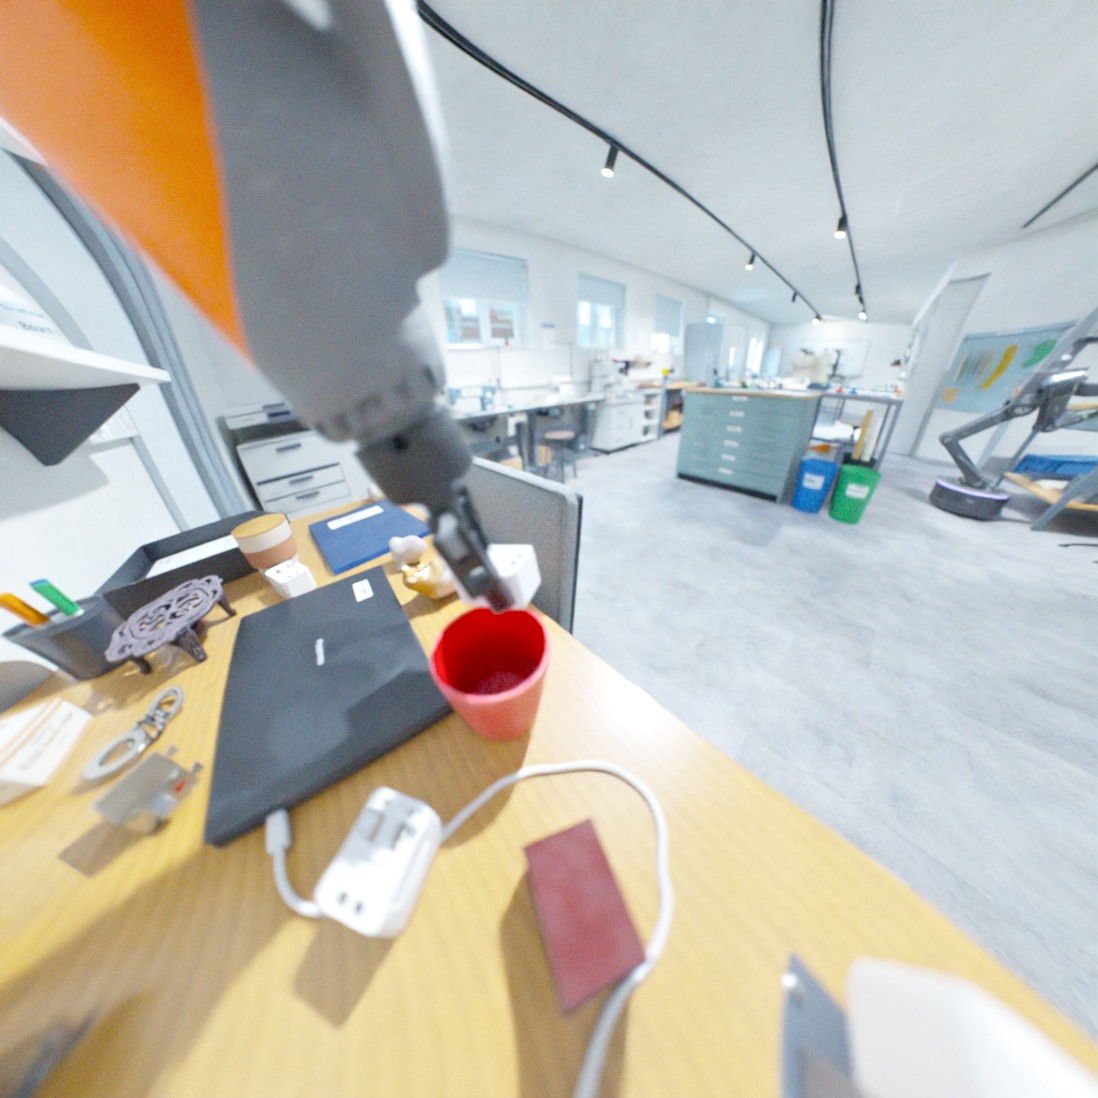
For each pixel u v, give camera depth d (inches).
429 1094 4.12
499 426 138.32
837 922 5.32
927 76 45.08
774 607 53.53
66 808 7.65
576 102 50.00
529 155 66.75
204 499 55.44
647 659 46.10
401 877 5.90
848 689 37.14
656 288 175.07
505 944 5.67
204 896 6.07
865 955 4.94
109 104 2.71
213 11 2.71
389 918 5.32
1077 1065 4.34
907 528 75.06
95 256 35.86
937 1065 3.18
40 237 32.58
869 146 56.68
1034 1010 4.60
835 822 24.35
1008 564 55.83
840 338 281.39
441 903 6.39
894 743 29.56
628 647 48.49
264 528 18.18
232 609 16.58
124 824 6.63
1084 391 62.40
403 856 6.26
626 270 154.47
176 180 3.05
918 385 131.69
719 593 58.43
